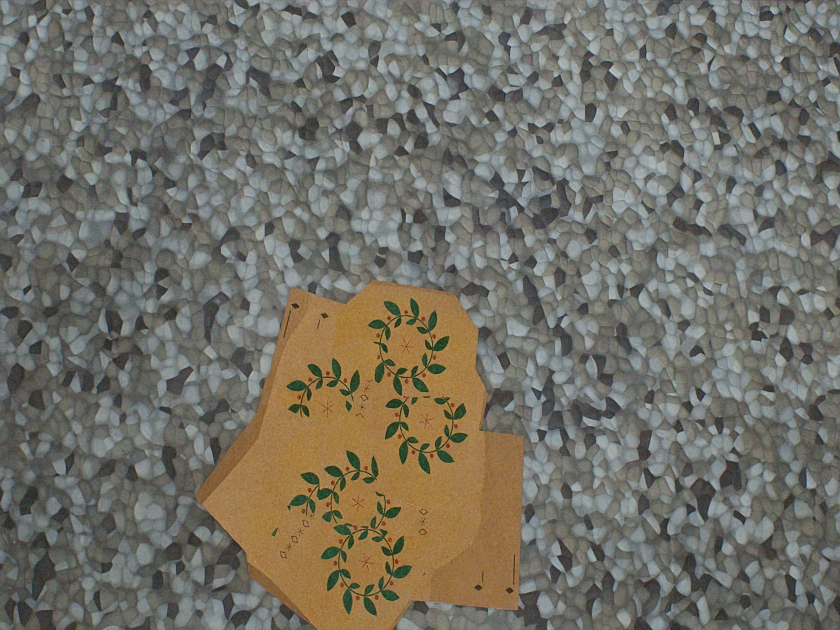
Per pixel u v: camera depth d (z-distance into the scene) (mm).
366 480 603
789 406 624
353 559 595
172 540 593
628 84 656
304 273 625
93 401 605
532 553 601
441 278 628
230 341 615
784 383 626
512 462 610
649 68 659
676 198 644
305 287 623
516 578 598
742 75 661
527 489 608
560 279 632
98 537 592
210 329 616
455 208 637
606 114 652
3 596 583
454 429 611
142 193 629
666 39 663
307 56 650
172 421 605
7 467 596
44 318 613
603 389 621
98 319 614
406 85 649
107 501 595
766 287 637
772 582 605
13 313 612
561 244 636
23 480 595
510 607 595
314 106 644
